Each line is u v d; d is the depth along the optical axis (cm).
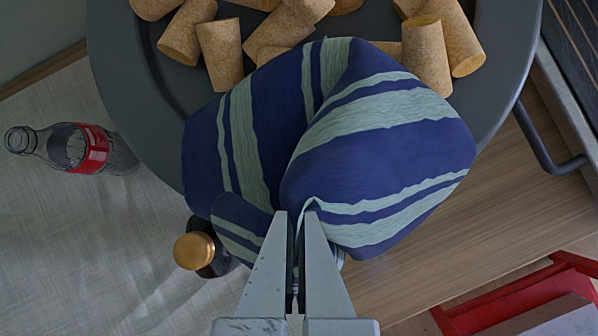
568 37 42.5
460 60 22.0
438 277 47.9
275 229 14.5
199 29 24.0
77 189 53.4
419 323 126.9
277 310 12.1
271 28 24.5
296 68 21.7
